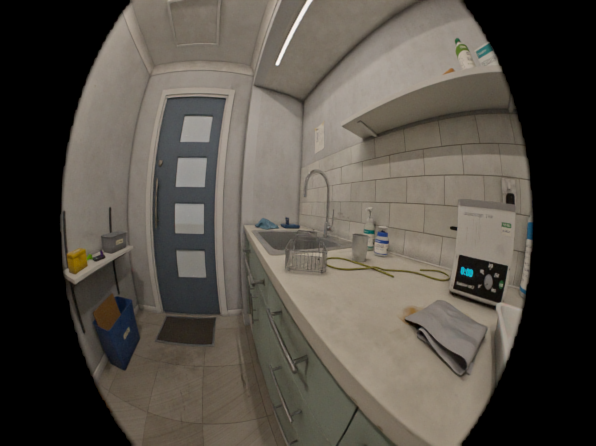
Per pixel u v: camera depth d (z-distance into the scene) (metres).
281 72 1.110
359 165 0.829
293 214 1.580
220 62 1.149
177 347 0.820
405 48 0.397
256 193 1.386
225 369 0.842
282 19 0.594
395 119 0.517
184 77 1.015
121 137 0.564
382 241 0.563
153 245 1.051
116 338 0.285
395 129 0.580
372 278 0.370
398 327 0.175
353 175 0.880
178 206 1.214
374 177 0.728
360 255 0.507
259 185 1.393
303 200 1.513
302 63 0.998
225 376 0.783
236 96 1.361
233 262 1.506
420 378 0.082
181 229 1.245
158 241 1.095
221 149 1.345
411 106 0.392
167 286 1.151
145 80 0.683
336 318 0.223
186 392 0.514
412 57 0.380
